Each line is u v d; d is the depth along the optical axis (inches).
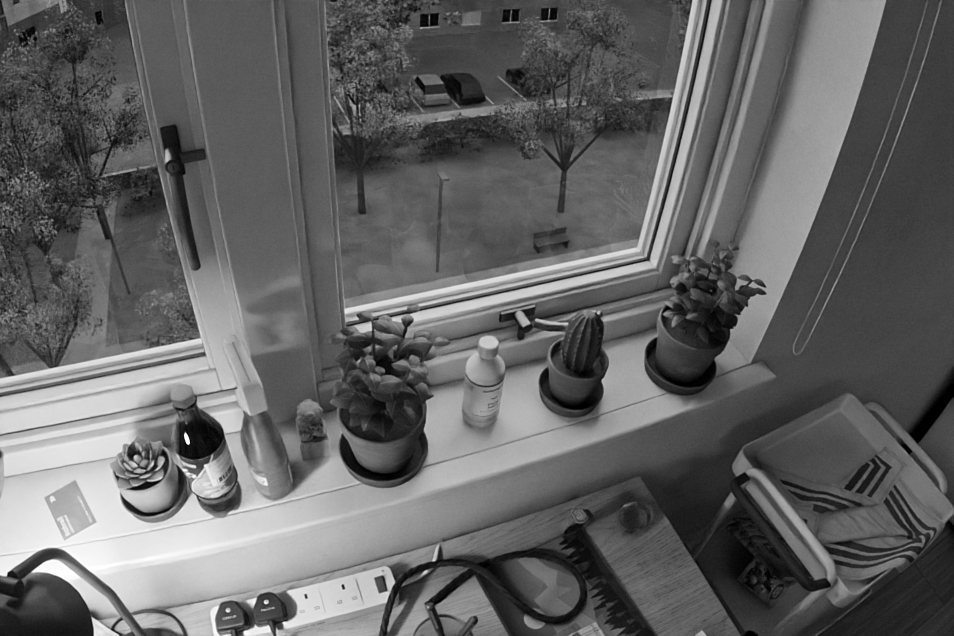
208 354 34.06
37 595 19.74
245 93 24.42
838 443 43.16
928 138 32.33
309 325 33.84
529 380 39.31
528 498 40.96
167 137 25.55
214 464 28.35
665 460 44.73
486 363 33.79
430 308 38.35
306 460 34.66
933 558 61.22
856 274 38.55
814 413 43.67
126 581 33.35
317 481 33.61
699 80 33.59
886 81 27.89
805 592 45.82
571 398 36.46
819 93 30.32
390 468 33.06
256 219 28.10
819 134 31.04
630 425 36.45
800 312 38.58
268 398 35.23
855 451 42.43
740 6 30.42
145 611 33.69
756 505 52.52
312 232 31.15
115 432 33.52
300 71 25.99
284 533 31.40
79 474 33.18
